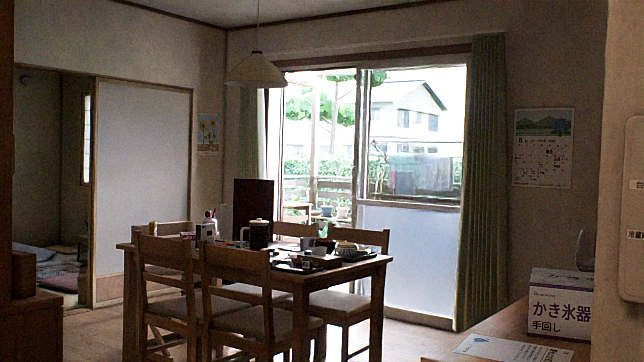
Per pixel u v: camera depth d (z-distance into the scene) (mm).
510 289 4287
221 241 3793
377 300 3402
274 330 2886
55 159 7614
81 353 3808
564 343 1336
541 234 4154
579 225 4007
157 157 5323
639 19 407
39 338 1573
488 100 4243
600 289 424
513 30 4247
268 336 2772
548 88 4112
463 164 4516
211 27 5731
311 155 7795
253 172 5574
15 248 6845
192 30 5549
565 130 4047
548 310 1364
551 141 4102
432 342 4272
